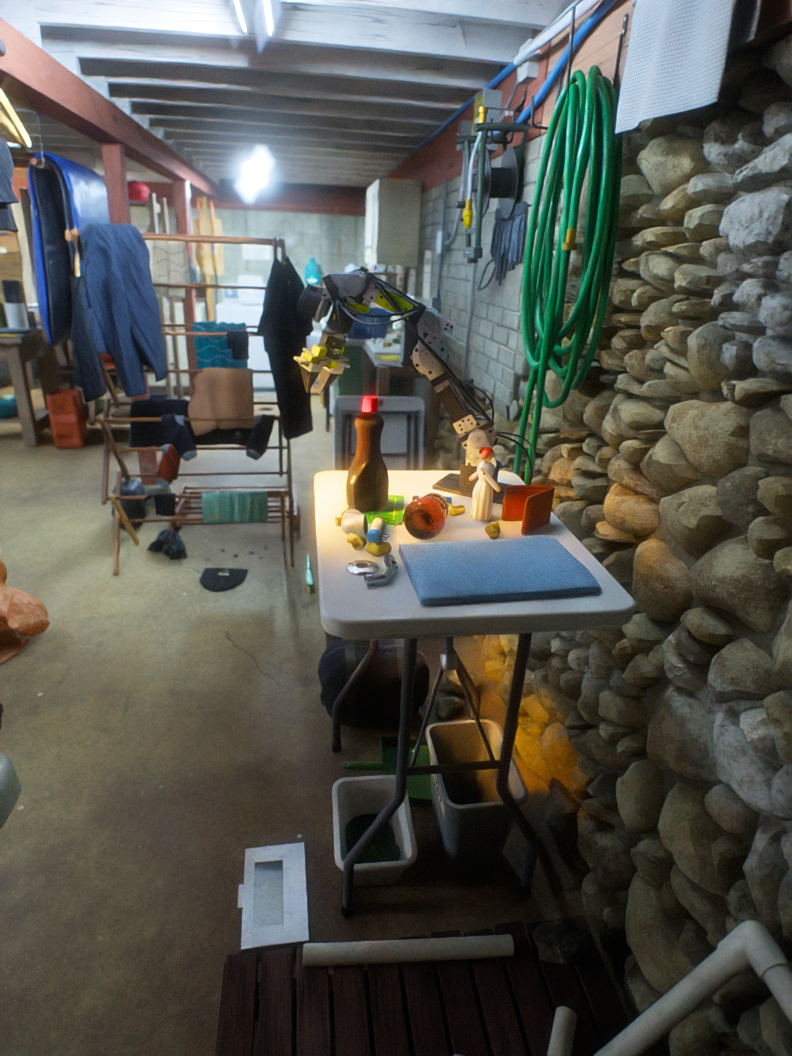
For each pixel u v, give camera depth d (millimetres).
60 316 3145
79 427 4596
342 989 1228
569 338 1816
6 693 2114
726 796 1112
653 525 1462
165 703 2118
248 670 2310
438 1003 1212
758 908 976
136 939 1380
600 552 1620
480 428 1491
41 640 2408
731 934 955
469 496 1540
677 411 1275
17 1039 1178
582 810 1580
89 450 4624
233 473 3145
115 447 2804
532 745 1904
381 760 1908
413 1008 1202
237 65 2376
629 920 1307
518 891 1538
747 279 1126
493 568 1147
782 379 1065
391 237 4034
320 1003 1202
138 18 1960
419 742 1320
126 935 1386
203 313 6271
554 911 1496
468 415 1482
